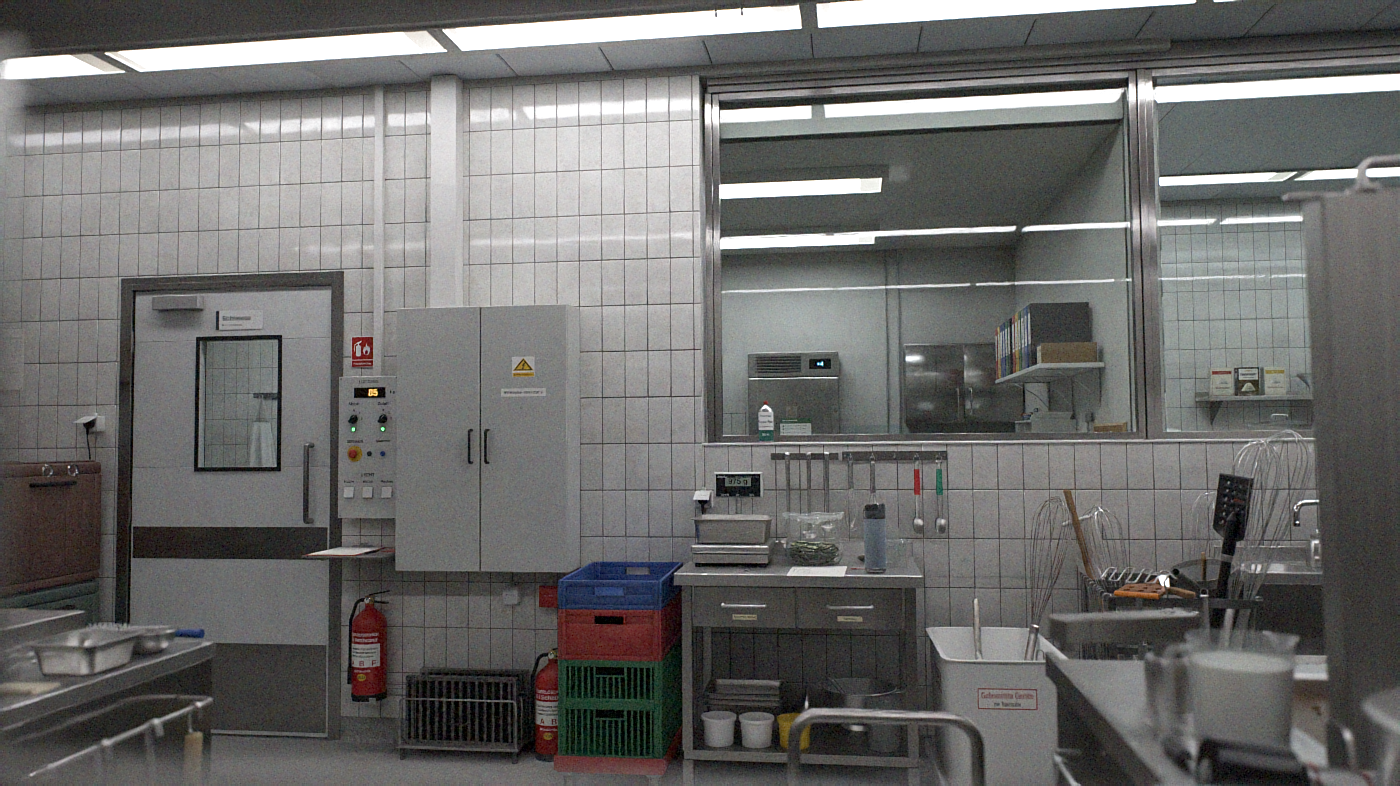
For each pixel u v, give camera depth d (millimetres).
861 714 1920
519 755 4426
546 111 4660
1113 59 4363
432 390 4446
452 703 4394
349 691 4668
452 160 4619
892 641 4335
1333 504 1397
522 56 4442
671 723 4058
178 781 197
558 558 4332
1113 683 1921
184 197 4899
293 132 4834
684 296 4530
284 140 4839
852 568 3925
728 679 4334
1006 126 4576
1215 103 5157
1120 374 4582
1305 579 3773
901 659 4251
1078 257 5378
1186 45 4323
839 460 4401
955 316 7474
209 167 4888
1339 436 1392
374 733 4643
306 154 4819
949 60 4419
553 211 4634
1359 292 1403
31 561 4408
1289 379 7130
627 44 4307
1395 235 1403
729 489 4350
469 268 4679
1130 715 1701
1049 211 6127
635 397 4543
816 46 4359
